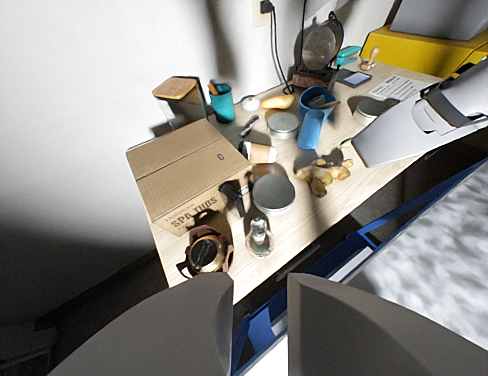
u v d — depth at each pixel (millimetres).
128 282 1097
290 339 76
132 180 654
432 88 216
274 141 515
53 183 513
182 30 434
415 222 320
